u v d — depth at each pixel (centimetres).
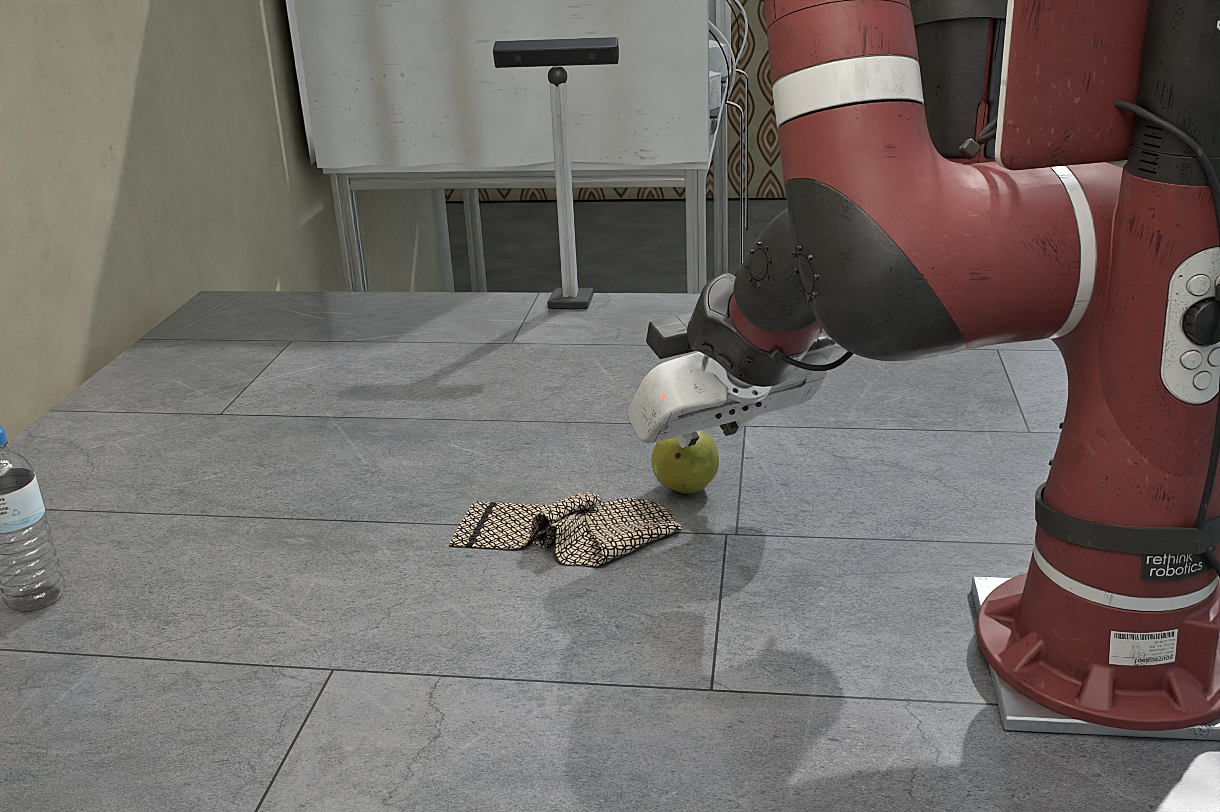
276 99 238.9
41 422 149.7
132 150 184.2
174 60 196.9
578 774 89.0
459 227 516.8
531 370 157.5
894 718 93.0
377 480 132.0
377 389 154.2
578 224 512.8
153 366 164.7
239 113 222.0
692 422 114.5
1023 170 85.9
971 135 98.8
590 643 103.5
